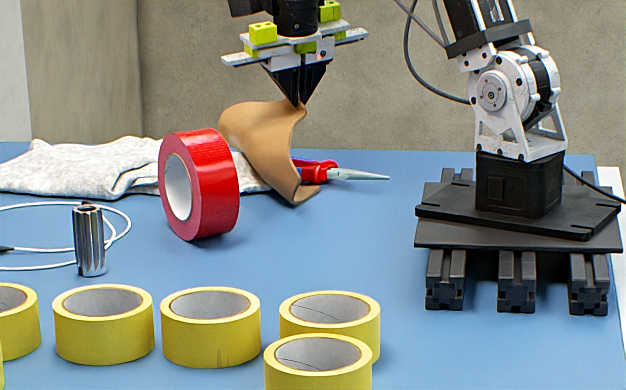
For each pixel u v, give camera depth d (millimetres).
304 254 1832
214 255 1834
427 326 1626
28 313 1563
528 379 1501
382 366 1534
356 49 4348
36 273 1788
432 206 1808
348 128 4445
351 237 1885
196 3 4354
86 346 1539
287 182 1953
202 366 1534
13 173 2075
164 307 1555
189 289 1599
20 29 3348
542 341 1585
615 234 1740
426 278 1652
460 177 1967
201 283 1750
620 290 1719
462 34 1745
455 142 4420
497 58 1726
